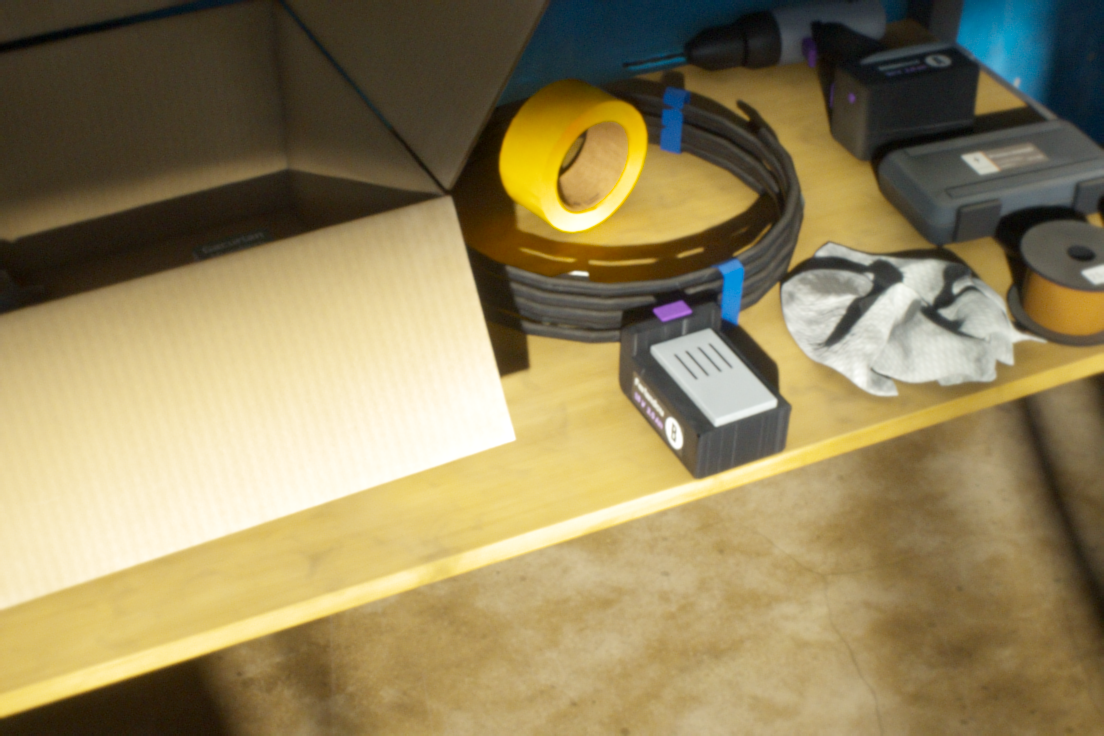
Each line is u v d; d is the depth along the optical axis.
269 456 0.980
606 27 1.568
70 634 0.998
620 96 1.421
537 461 1.128
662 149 1.443
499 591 1.385
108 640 0.995
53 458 0.931
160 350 0.954
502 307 1.231
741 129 1.380
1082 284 1.207
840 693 1.304
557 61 1.567
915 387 1.197
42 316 0.928
